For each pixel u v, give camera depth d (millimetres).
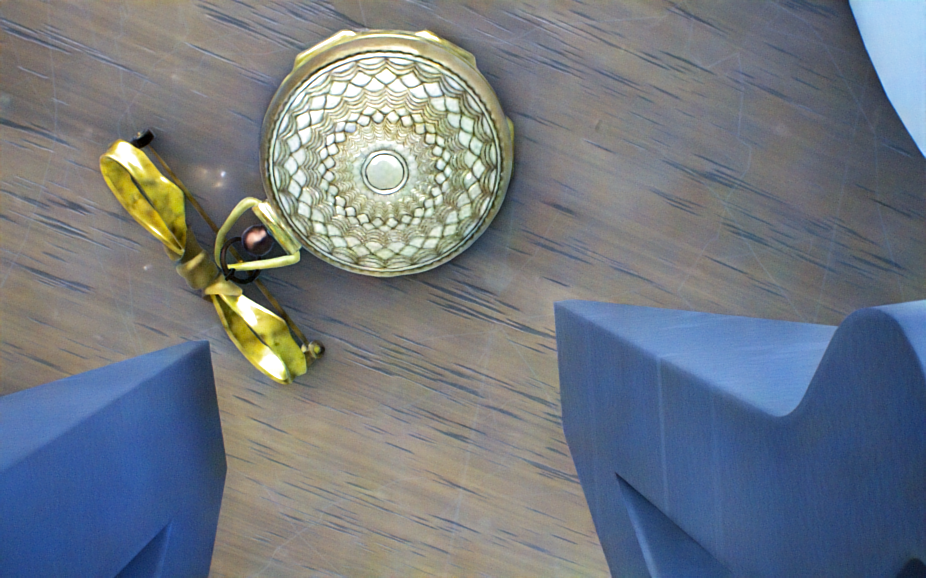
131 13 204
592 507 129
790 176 213
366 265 208
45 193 212
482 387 223
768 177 213
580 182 213
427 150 201
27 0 203
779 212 215
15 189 211
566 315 130
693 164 212
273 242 210
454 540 231
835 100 210
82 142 209
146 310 217
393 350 220
